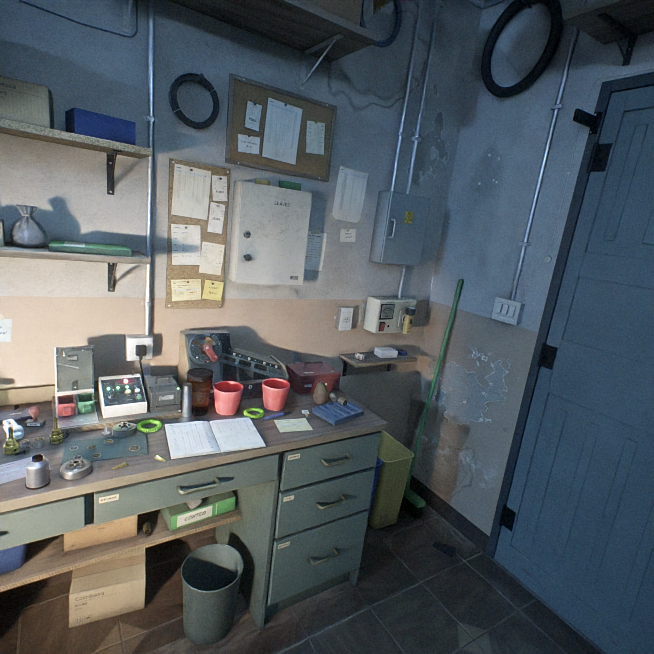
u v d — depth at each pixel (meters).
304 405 1.706
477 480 2.173
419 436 2.346
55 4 1.266
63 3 1.275
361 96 1.858
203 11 1.444
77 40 1.311
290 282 1.810
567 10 1.755
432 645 1.645
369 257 2.103
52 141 1.299
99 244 1.422
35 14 1.250
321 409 1.661
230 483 1.351
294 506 1.522
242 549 1.737
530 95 1.888
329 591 1.817
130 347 1.573
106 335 1.563
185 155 1.547
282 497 1.481
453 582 1.948
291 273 1.802
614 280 1.633
